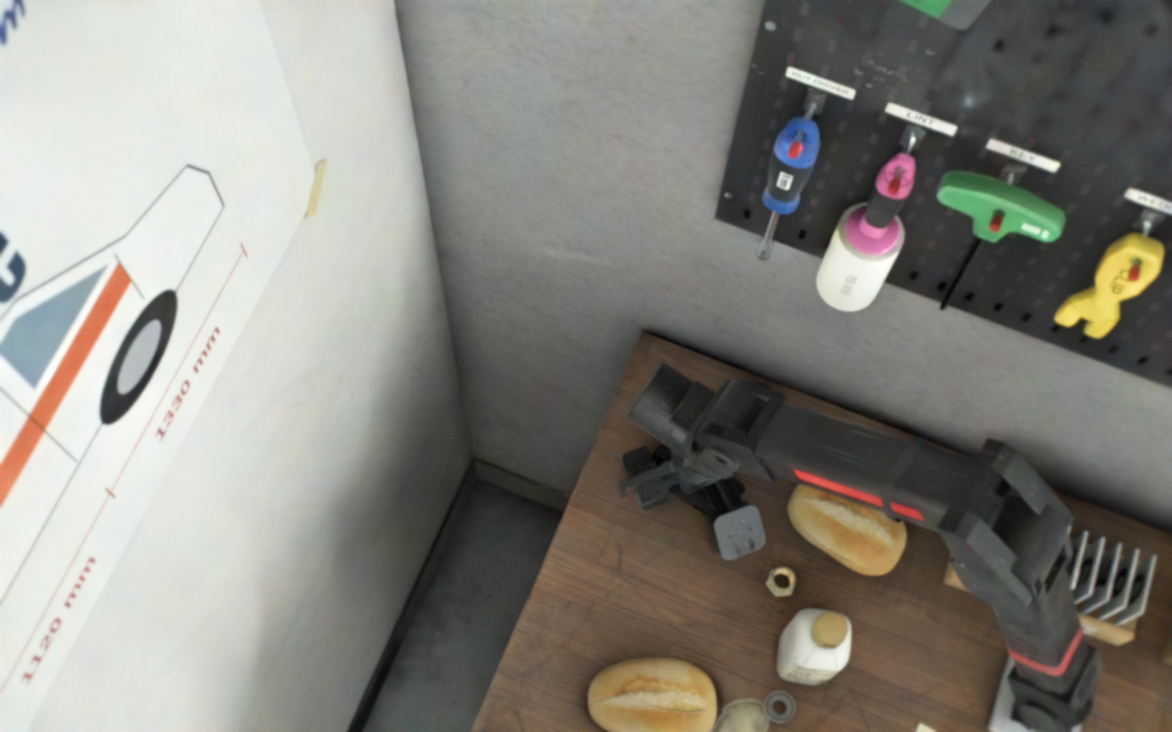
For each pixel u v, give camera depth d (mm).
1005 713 1424
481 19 1156
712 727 1424
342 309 1361
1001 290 1186
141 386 980
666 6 1043
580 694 1433
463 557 2395
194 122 906
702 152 1207
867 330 1385
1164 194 986
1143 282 1022
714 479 1363
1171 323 1130
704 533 1495
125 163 839
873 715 1433
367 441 1643
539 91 1222
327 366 1383
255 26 939
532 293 1630
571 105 1222
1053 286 1181
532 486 2354
